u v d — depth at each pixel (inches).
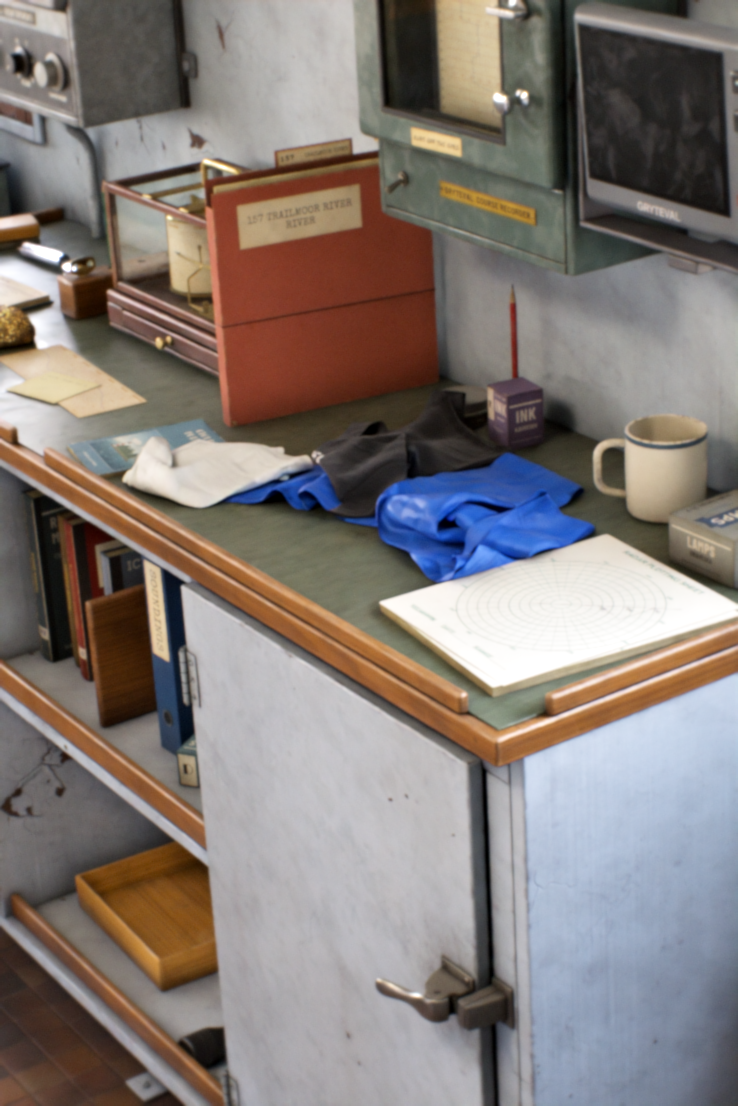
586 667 79.85
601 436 99.53
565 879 79.91
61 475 99.73
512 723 76.60
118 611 110.95
